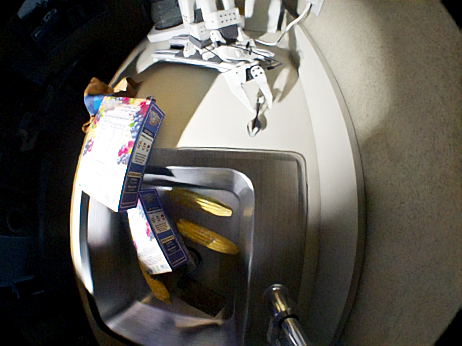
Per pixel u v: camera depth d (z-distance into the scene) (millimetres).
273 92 314
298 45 300
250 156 270
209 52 285
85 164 214
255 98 309
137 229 315
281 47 370
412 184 79
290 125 291
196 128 291
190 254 381
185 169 276
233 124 292
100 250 261
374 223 129
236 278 359
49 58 586
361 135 165
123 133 217
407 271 56
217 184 380
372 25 78
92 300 180
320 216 243
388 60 83
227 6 146
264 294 200
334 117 207
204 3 131
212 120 295
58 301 546
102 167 212
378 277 93
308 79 284
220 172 283
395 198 101
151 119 242
